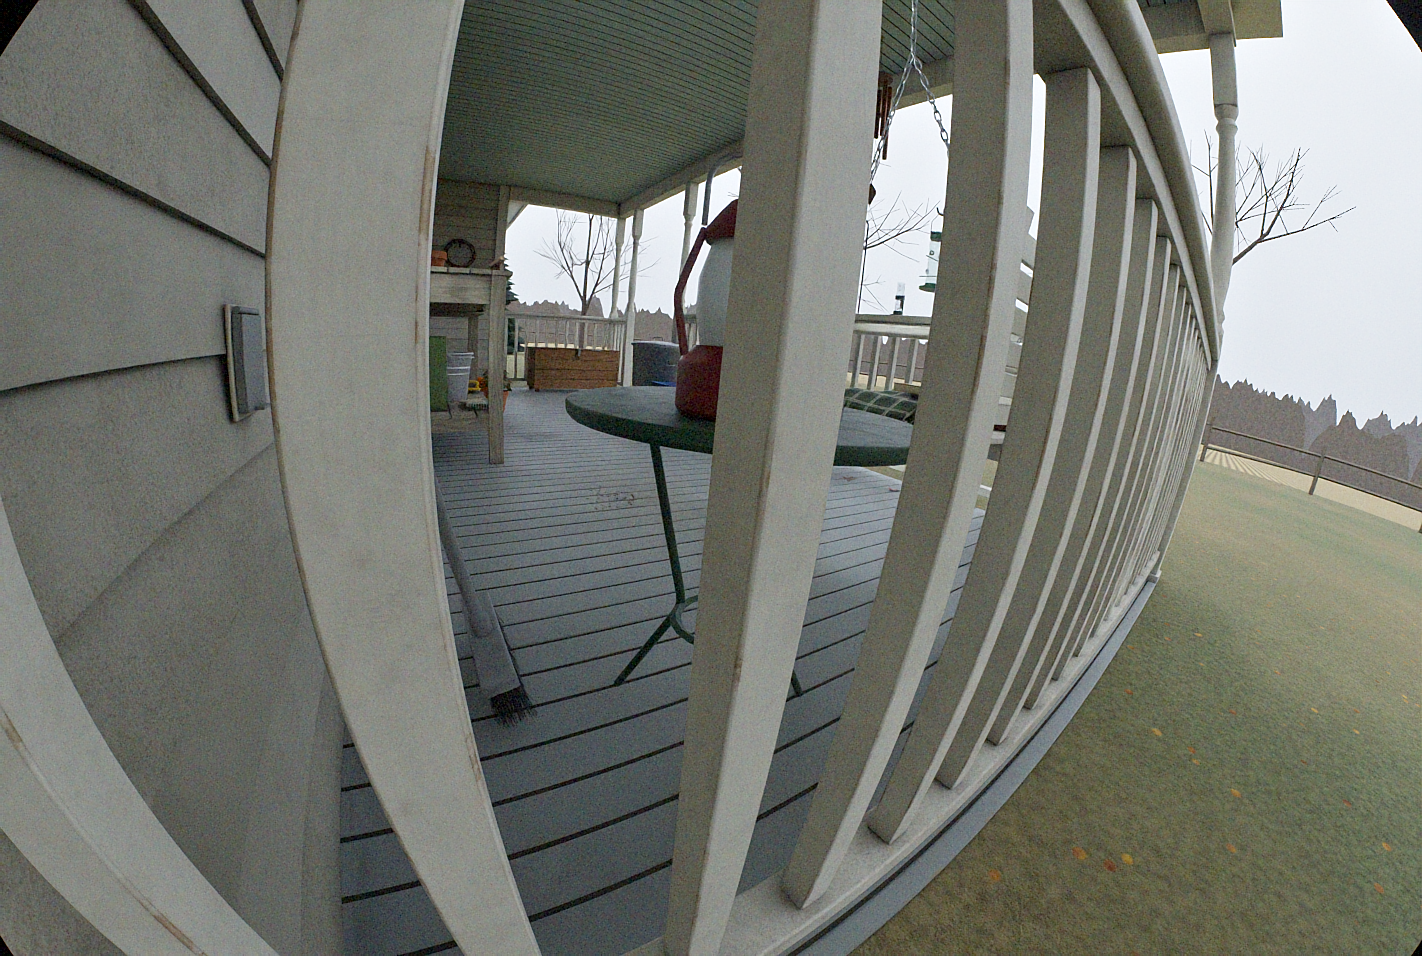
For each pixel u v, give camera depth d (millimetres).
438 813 115
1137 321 372
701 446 358
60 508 119
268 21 243
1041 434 277
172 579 223
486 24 1697
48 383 112
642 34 1878
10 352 81
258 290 393
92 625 136
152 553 204
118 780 73
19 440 94
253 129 290
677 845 234
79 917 62
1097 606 709
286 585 465
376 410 81
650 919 411
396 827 108
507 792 547
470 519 1430
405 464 88
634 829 525
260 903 208
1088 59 190
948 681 350
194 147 204
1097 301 318
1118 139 262
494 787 551
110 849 59
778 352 133
